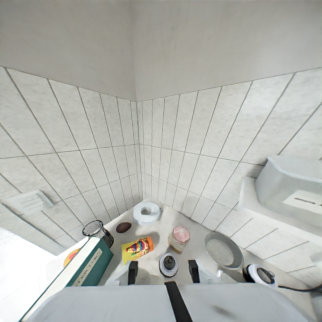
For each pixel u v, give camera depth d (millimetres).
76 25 270
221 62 258
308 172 148
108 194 599
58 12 244
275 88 225
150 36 331
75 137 369
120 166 577
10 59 225
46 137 316
